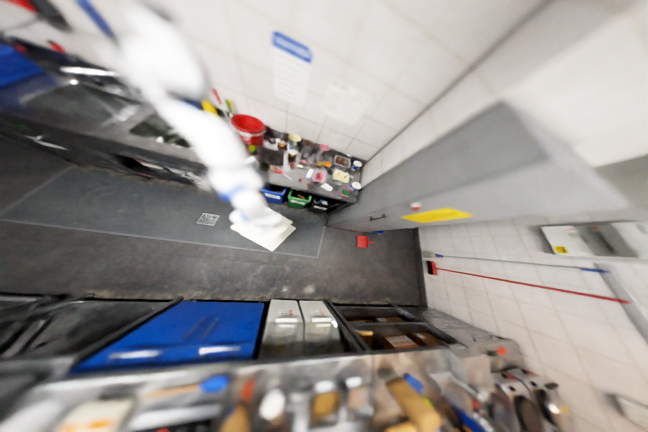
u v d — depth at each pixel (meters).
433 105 0.767
